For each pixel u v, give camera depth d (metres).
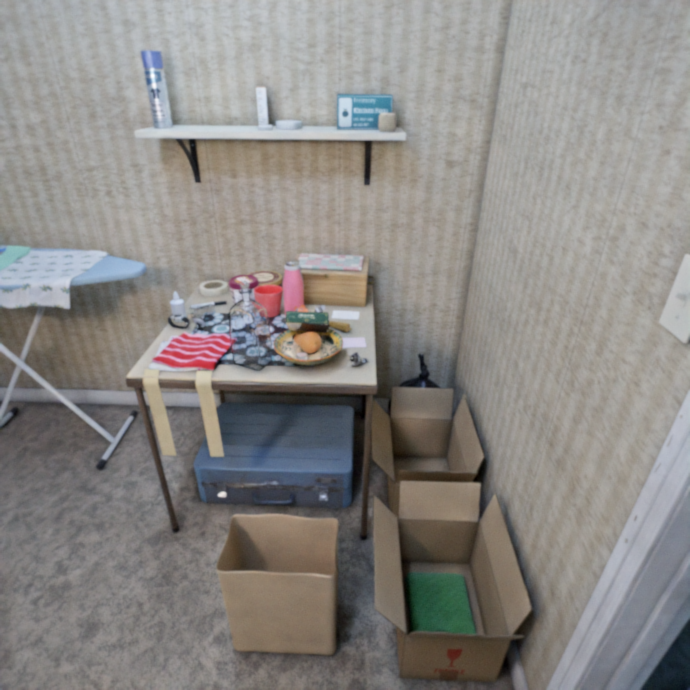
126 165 1.827
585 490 0.957
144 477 1.985
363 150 1.765
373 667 1.347
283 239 1.954
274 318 1.708
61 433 2.227
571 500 1.018
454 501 1.512
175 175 1.839
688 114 0.679
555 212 1.139
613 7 0.890
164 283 2.078
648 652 0.855
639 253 0.792
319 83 1.657
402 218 1.889
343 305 1.808
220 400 2.330
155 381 1.376
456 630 1.411
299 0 1.537
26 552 1.665
